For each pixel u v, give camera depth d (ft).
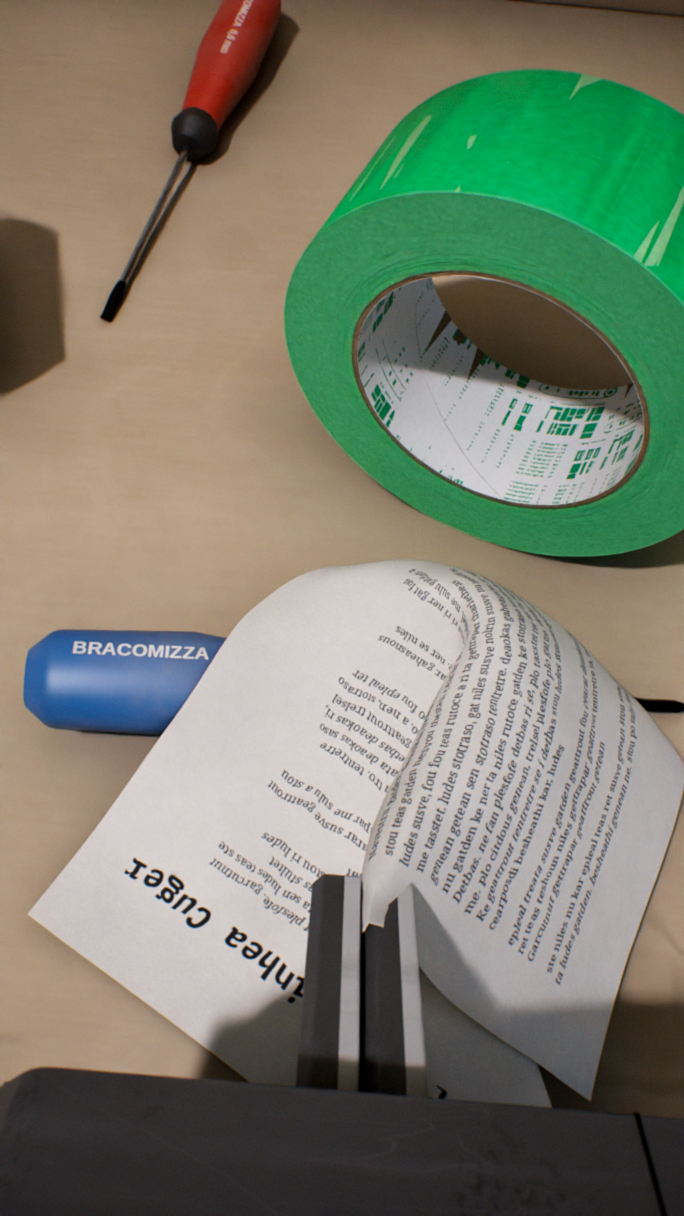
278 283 1.183
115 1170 0.400
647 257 0.691
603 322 0.740
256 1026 0.794
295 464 1.060
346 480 1.053
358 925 0.598
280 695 0.858
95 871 0.837
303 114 1.330
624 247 0.686
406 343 0.967
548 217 0.690
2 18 1.401
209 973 0.812
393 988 0.550
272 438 1.075
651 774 0.835
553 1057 0.724
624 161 0.719
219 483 1.045
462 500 0.986
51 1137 0.410
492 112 0.756
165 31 1.402
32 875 0.848
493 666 0.750
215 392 1.102
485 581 0.840
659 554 1.025
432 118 0.794
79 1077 0.435
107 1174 0.398
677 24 1.459
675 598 1.002
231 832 0.854
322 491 1.045
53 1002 0.801
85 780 0.889
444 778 0.686
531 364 1.140
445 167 0.730
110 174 1.260
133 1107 0.425
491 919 0.691
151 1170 0.401
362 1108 0.433
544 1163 0.418
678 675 0.961
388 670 0.865
